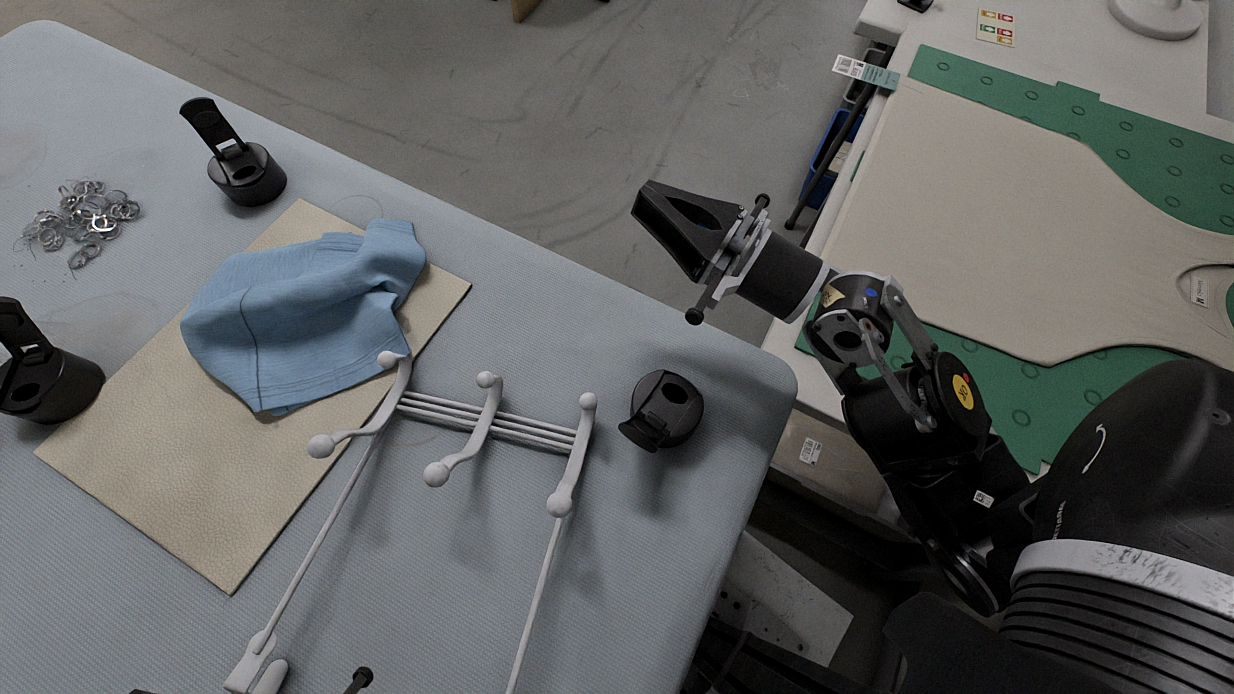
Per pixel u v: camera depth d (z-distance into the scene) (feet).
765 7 7.359
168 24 6.974
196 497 1.464
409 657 1.313
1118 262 2.258
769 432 1.596
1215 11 3.683
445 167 5.925
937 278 2.206
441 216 1.938
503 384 1.644
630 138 6.176
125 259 1.829
